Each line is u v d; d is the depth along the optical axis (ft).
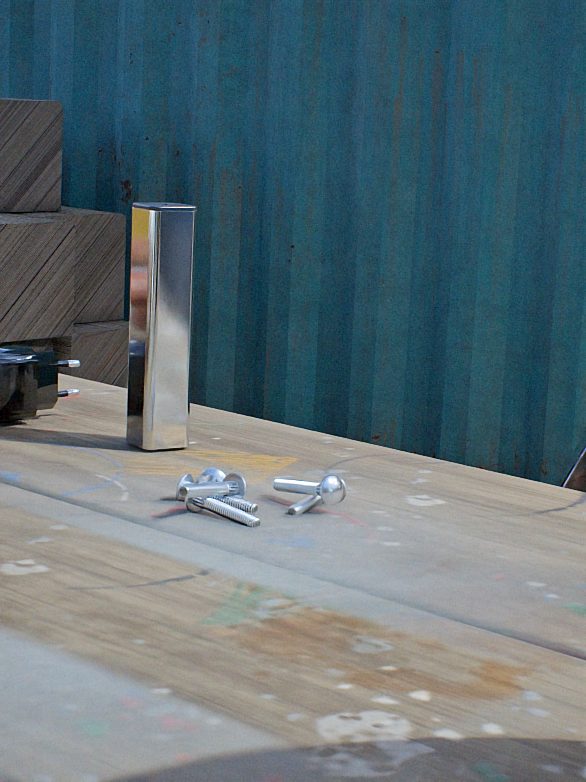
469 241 11.982
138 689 1.804
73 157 14.838
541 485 2.881
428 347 12.475
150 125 14.163
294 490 2.645
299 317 13.235
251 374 13.761
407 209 12.439
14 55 15.264
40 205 13.743
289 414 13.393
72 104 14.757
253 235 13.577
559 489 2.857
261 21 13.267
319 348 13.219
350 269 12.834
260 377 13.608
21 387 3.147
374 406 12.764
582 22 11.159
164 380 2.978
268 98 13.273
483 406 12.115
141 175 14.260
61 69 14.806
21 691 1.783
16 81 15.301
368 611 2.114
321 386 13.248
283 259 13.233
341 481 2.673
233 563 2.300
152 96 14.115
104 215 13.902
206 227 13.781
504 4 11.599
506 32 11.627
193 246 2.961
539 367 11.761
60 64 14.808
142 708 1.750
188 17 13.815
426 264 12.405
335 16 12.744
